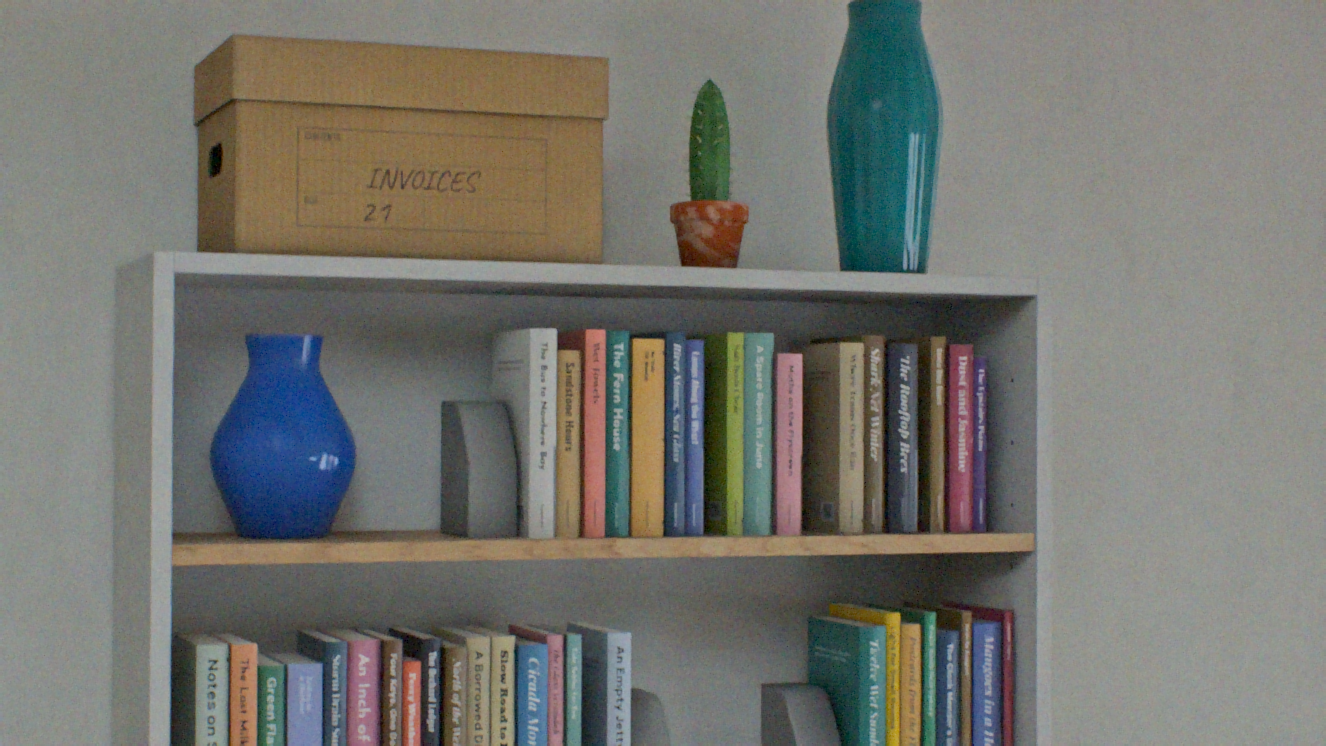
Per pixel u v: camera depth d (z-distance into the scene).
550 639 2.217
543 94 2.202
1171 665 2.717
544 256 2.204
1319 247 2.800
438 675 2.177
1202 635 2.732
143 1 2.315
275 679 2.123
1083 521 2.679
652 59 2.504
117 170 2.303
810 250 2.565
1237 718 2.747
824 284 2.281
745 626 2.491
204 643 2.122
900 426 2.344
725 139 2.350
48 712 2.271
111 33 2.304
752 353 2.294
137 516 2.127
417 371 2.370
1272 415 2.772
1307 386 2.790
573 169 2.216
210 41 2.338
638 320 2.454
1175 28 2.734
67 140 2.287
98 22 2.300
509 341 2.276
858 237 2.401
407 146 2.159
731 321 2.491
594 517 2.227
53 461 2.277
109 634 2.293
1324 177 2.804
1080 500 2.678
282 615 2.317
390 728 2.154
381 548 2.125
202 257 2.069
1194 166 2.740
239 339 2.307
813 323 2.525
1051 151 2.673
